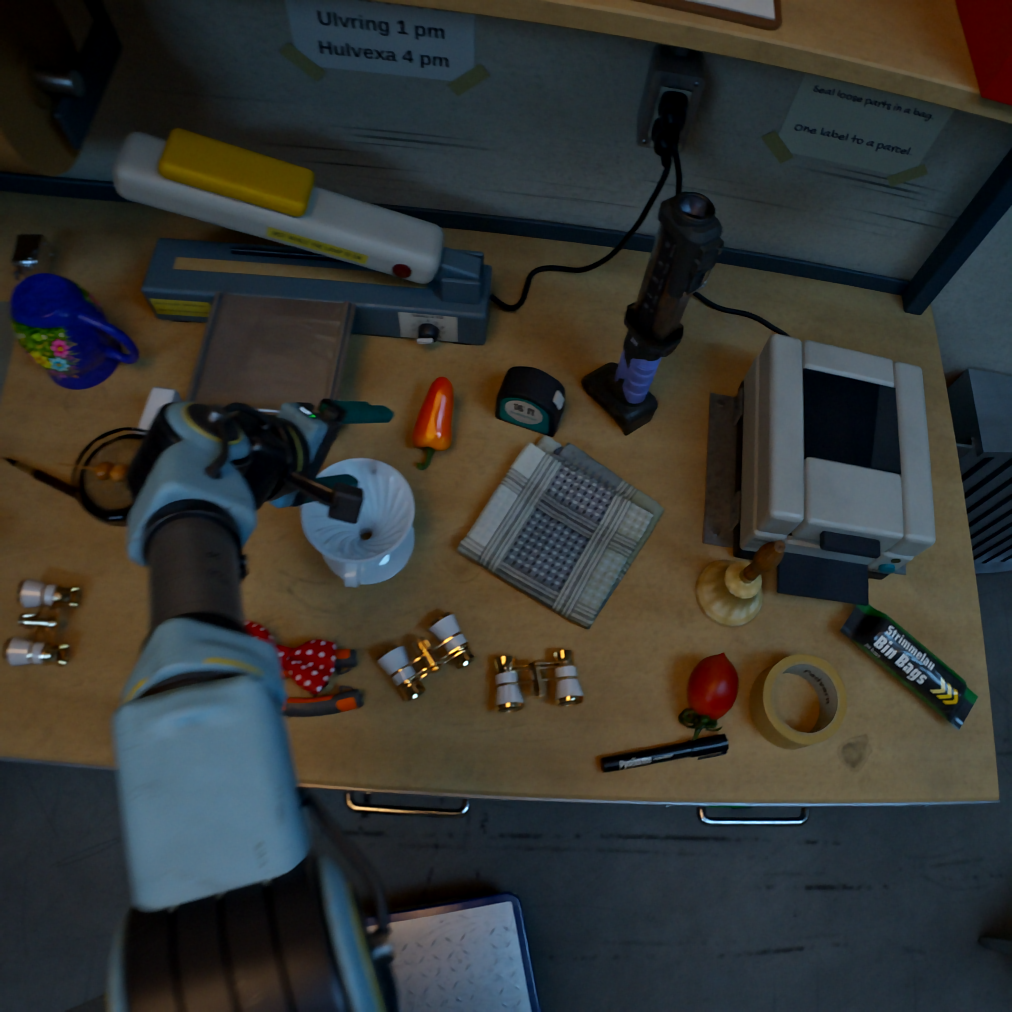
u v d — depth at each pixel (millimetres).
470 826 1617
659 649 873
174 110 836
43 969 1373
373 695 804
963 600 963
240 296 853
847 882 1709
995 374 1286
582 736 827
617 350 994
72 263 906
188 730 315
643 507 912
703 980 1589
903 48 504
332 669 772
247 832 301
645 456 950
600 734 831
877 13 514
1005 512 1639
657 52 759
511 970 1390
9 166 626
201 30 744
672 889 1643
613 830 1664
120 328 888
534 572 855
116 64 778
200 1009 252
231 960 263
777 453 824
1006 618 2008
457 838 1604
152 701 317
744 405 953
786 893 1679
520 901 1438
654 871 1649
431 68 796
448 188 968
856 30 501
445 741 801
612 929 1595
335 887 301
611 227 1035
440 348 952
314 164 924
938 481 1016
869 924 1684
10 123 594
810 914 1672
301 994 264
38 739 726
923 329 1102
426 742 798
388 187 965
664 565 908
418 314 894
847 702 891
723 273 1068
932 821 1789
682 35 479
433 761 792
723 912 1644
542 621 861
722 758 845
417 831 1594
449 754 798
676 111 762
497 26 750
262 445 540
